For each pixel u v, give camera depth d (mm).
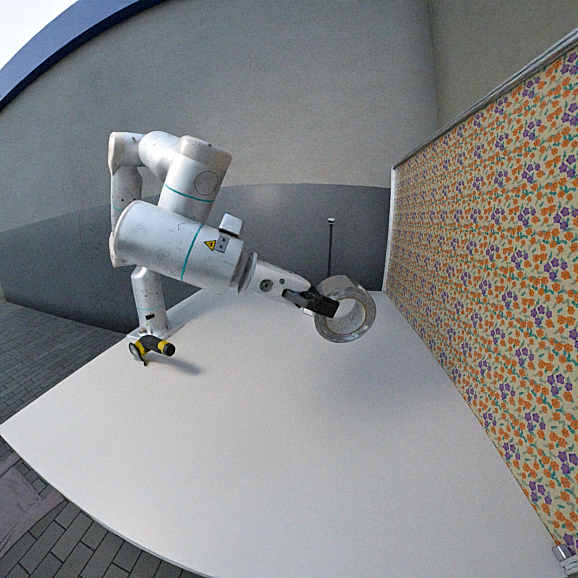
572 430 175
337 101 1246
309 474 352
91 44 1209
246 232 1647
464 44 669
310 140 1370
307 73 1201
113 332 2221
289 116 1332
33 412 362
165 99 1379
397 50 1026
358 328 407
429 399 521
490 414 378
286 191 1511
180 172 303
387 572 170
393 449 389
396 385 595
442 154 652
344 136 1325
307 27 1061
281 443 426
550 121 214
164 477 316
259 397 568
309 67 1182
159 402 511
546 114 217
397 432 433
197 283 316
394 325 986
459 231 599
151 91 1362
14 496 466
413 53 1010
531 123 257
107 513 220
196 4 1045
